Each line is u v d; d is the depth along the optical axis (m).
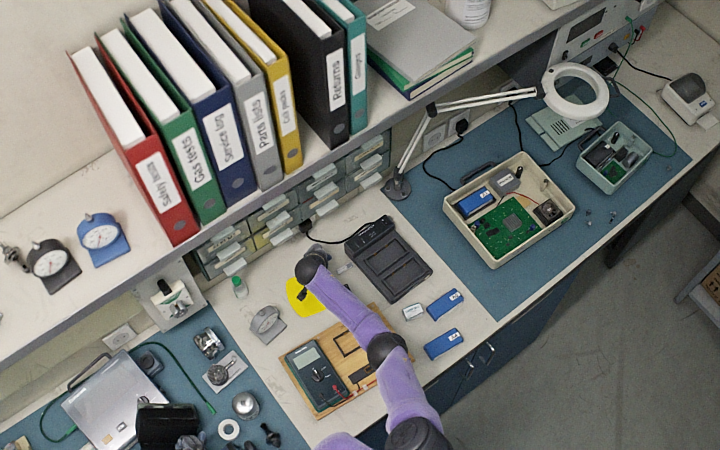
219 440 1.647
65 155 1.298
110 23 1.137
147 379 1.654
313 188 1.702
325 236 1.938
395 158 1.986
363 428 1.661
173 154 1.064
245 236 1.638
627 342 2.671
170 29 1.195
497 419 2.536
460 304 1.818
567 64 1.720
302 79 1.266
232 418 1.677
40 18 1.031
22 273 1.230
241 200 1.301
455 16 1.496
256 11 1.281
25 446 1.616
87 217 1.159
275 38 1.271
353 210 1.979
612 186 1.913
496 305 1.817
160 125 1.003
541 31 1.515
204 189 1.188
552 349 2.671
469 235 1.859
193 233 1.256
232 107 1.083
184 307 1.544
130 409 1.621
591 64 1.903
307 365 1.695
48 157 1.270
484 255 1.836
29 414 1.678
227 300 1.845
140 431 1.535
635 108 2.153
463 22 1.499
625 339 2.678
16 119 1.148
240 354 1.764
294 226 1.746
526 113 2.145
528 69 1.803
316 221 1.964
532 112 2.146
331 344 1.759
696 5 2.319
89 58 1.094
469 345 1.765
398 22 1.440
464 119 2.040
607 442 2.465
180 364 1.751
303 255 1.791
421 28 1.430
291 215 1.766
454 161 2.055
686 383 2.567
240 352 1.767
